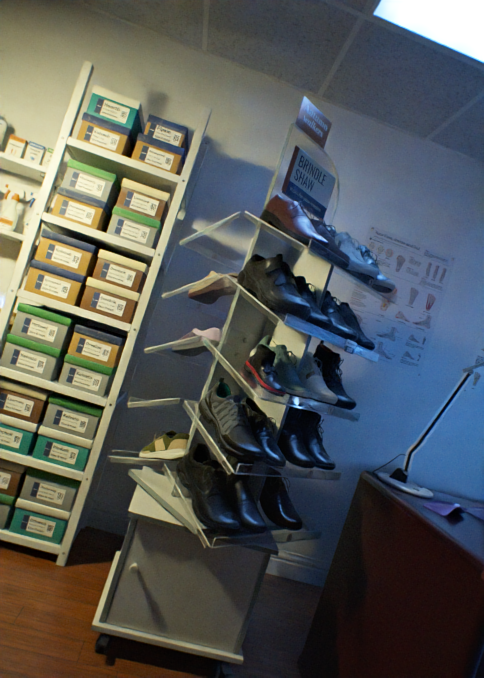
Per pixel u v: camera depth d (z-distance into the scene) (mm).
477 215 2372
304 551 2309
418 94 1993
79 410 1783
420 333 2347
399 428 2352
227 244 2221
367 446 2334
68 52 2109
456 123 2105
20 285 1740
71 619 1489
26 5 2081
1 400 1750
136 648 1452
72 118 1729
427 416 2368
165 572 1405
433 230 2345
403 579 1181
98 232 1754
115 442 2183
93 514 2164
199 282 1717
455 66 1765
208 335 1609
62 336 1773
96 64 2125
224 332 1534
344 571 1503
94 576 1773
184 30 2064
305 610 2025
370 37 1758
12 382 1753
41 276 1752
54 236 1754
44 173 1937
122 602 1391
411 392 2354
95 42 2122
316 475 2306
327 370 1596
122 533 2183
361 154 2289
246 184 2224
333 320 1467
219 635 1430
